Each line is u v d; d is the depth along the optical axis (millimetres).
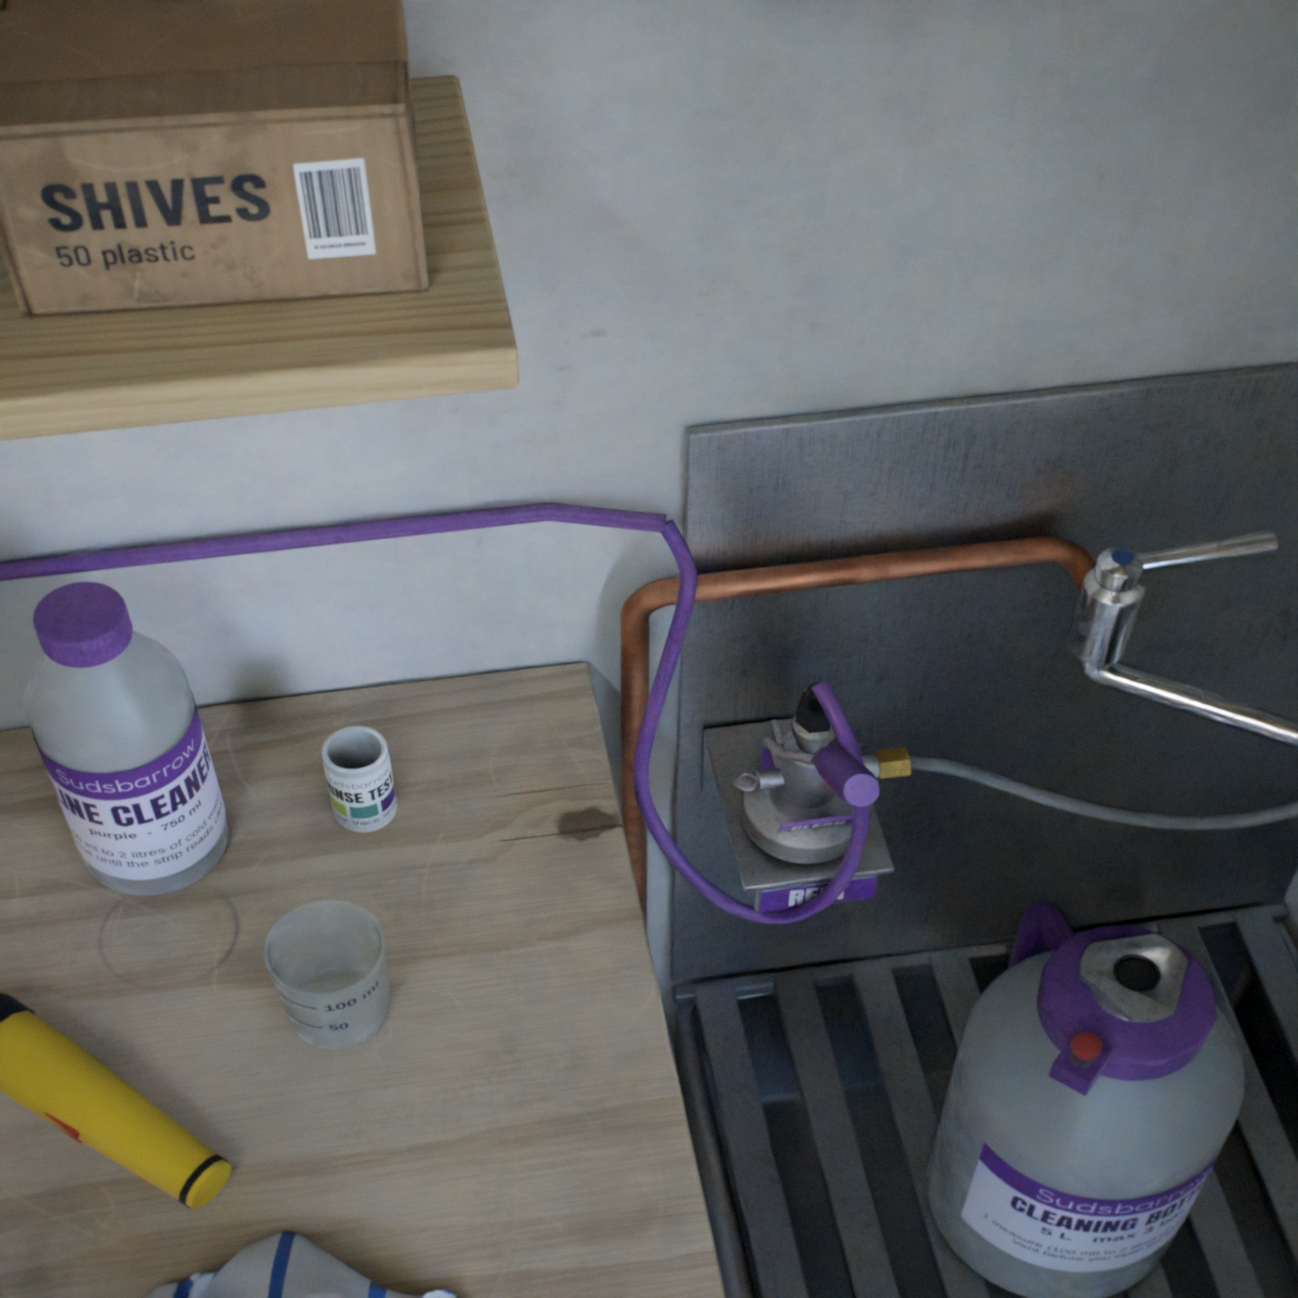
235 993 1104
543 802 1190
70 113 721
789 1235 1451
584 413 1099
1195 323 1120
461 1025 1092
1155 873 1575
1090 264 1073
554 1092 1066
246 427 1067
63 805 1094
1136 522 1233
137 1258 1005
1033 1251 1351
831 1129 1505
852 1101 1742
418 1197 1027
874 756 1236
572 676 1254
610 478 1142
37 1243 1010
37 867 1158
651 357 1075
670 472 1146
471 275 799
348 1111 1058
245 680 1230
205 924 1133
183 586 1156
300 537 1121
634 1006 1101
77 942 1125
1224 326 1126
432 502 1134
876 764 1233
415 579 1183
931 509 1193
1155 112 1000
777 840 1236
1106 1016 1216
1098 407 1147
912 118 979
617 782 1378
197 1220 1018
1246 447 1194
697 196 995
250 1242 1011
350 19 758
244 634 1197
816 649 1281
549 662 1264
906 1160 1491
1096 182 1029
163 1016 1095
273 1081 1069
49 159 725
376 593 1187
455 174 843
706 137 968
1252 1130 1507
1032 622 1295
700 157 977
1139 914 1623
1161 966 1219
